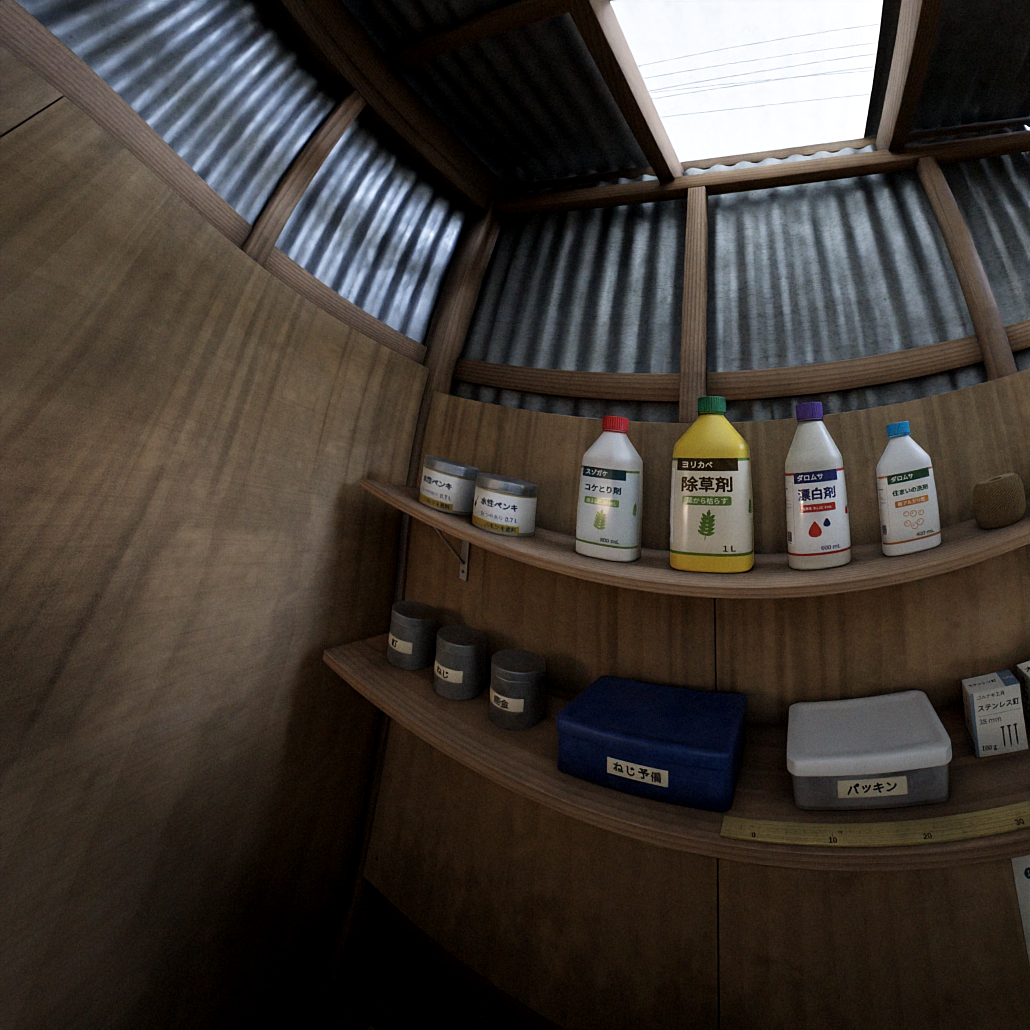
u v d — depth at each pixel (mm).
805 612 342
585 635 328
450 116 1000
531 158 1184
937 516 343
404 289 774
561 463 574
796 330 778
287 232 470
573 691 241
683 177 1035
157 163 203
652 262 962
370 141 729
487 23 707
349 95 622
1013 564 301
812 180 993
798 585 277
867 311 777
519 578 402
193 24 262
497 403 745
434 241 908
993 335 603
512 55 841
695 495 419
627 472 459
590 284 955
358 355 527
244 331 295
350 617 209
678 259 959
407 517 463
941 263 802
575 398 749
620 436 510
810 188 1032
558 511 506
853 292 803
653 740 137
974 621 254
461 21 740
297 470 288
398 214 799
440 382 729
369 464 443
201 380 195
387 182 775
